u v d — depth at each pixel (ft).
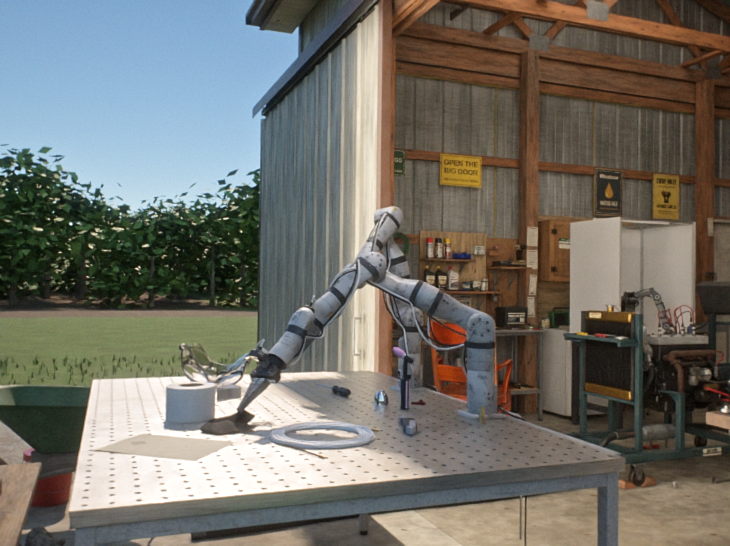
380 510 4.894
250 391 6.676
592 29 23.596
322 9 17.715
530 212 21.926
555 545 10.652
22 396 12.074
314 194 17.188
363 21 14.326
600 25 19.928
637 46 24.378
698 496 13.272
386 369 13.113
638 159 24.399
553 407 21.398
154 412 7.341
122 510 4.249
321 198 16.822
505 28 22.358
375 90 13.488
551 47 22.697
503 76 22.266
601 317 15.097
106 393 8.560
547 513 12.160
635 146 24.292
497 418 7.244
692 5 25.365
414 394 8.785
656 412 22.281
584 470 5.482
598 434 16.003
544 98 22.881
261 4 18.543
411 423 6.549
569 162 23.304
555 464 5.385
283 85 19.368
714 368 14.972
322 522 11.554
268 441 6.050
